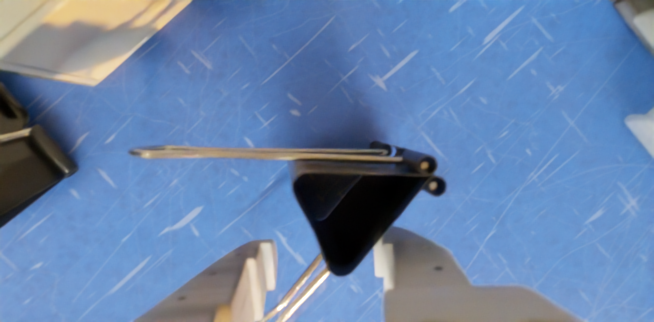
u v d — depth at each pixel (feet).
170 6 0.420
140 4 0.370
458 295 0.198
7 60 0.295
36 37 0.297
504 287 0.207
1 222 0.441
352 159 0.356
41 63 0.330
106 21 0.350
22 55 0.303
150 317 0.280
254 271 0.354
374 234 0.326
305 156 0.360
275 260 0.406
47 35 0.304
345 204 0.451
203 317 0.274
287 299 0.408
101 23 0.347
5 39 0.286
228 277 0.323
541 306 0.179
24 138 0.426
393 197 0.347
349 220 0.401
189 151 0.359
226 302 0.290
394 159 0.353
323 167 0.335
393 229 0.389
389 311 0.182
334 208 0.477
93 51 0.378
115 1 0.334
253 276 0.355
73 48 0.347
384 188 0.381
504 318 0.168
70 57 0.356
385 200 0.358
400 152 0.405
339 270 0.324
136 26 0.401
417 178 0.332
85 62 0.385
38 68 0.336
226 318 0.290
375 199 0.381
